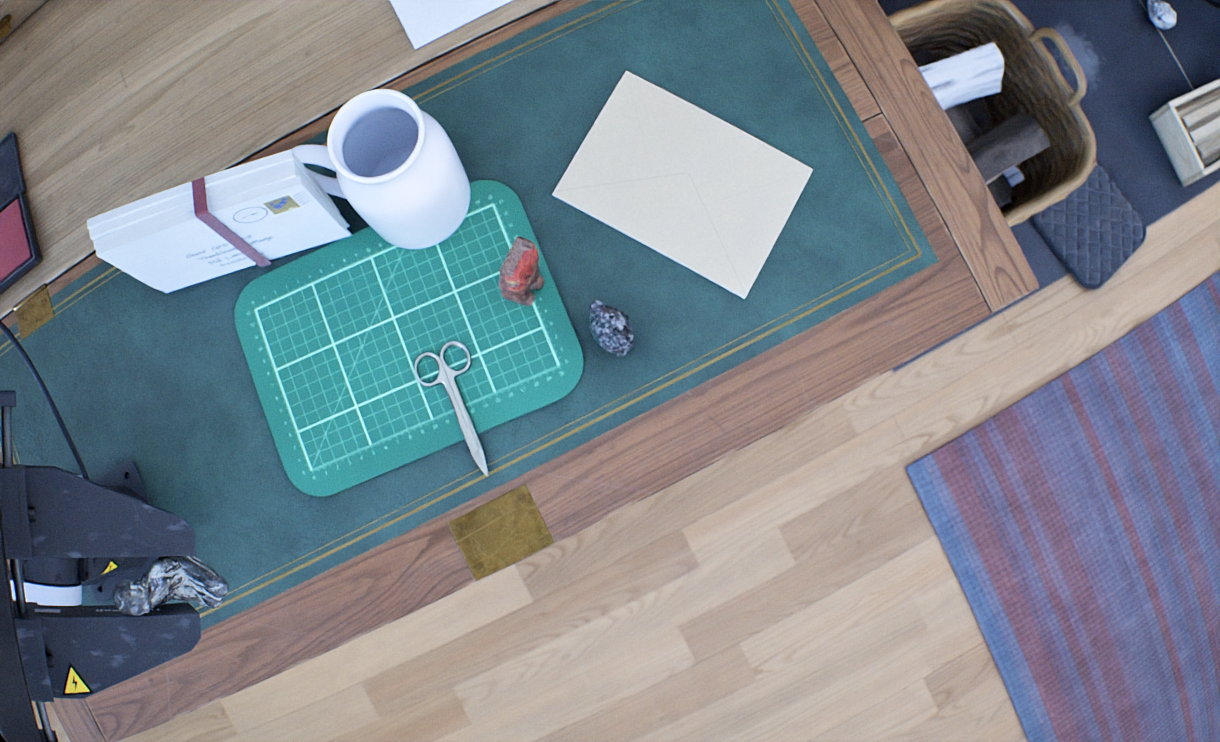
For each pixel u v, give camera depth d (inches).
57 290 27.30
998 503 55.72
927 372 56.92
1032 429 56.25
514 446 26.71
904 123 27.82
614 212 27.41
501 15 28.25
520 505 26.51
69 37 28.44
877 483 56.13
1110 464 55.94
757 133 27.76
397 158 27.37
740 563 55.61
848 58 28.07
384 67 28.06
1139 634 54.54
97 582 25.81
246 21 28.33
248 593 26.20
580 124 27.79
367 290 27.15
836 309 27.14
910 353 27.00
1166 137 57.63
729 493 56.11
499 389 26.80
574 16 28.21
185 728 54.27
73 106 28.08
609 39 28.12
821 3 28.29
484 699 54.66
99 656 12.16
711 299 27.18
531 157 27.68
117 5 28.54
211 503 26.51
